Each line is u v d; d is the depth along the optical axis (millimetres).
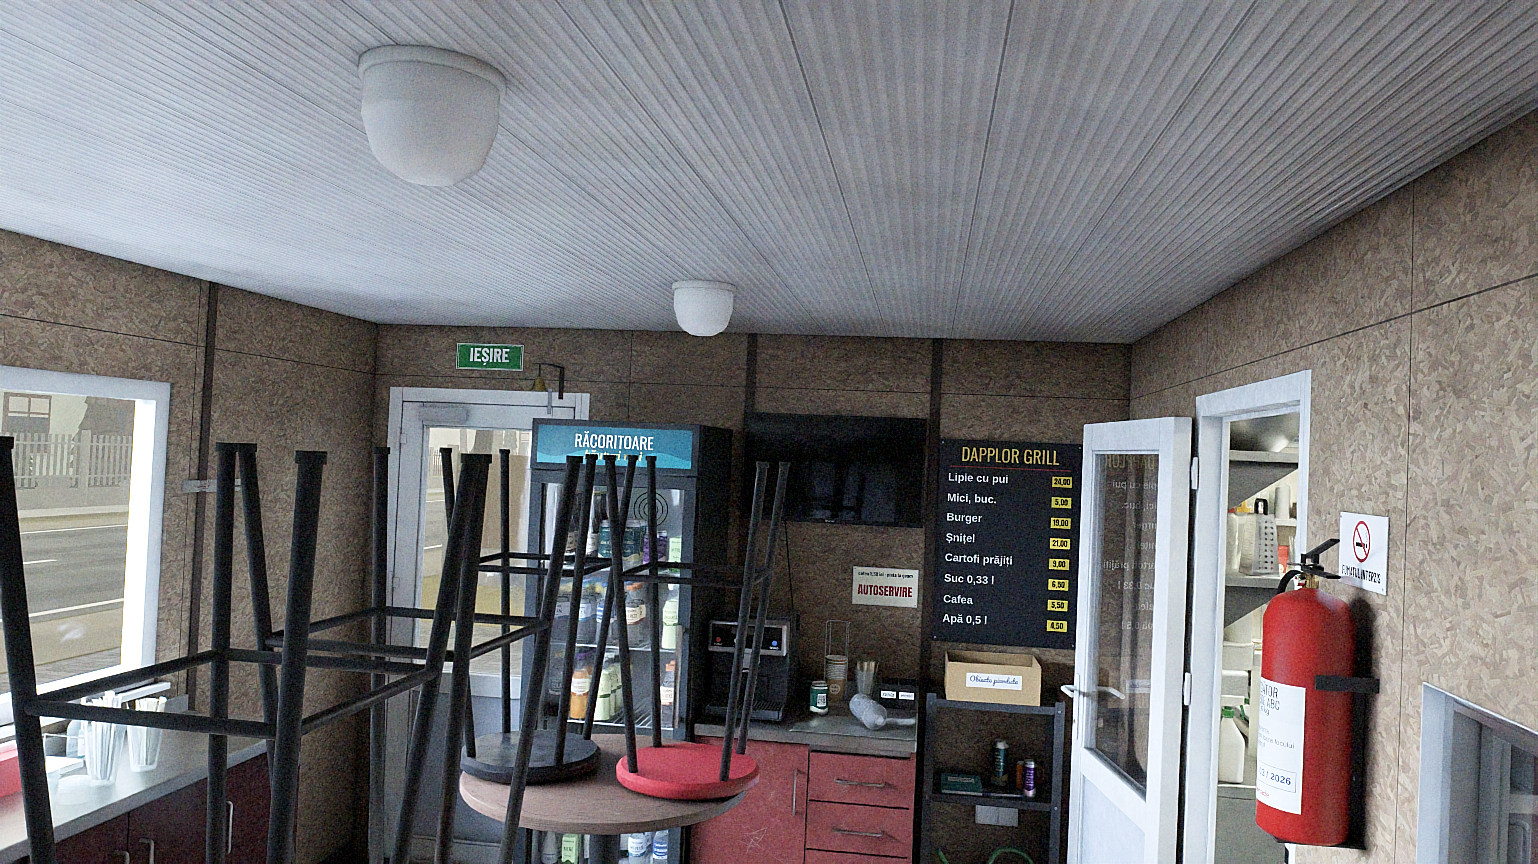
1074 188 1813
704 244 2448
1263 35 1142
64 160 1900
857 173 1781
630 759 2257
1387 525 1701
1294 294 2199
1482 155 1446
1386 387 1733
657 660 2492
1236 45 1173
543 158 1770
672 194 1983
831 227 2209
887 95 1392
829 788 3445
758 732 3460
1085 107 1402
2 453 979
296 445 3886
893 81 1339
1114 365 3999
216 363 3426
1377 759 1705
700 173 1824
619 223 2259
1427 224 1606
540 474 3575
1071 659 3983
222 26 1242
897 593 4080
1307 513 2075
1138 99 1362
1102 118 1443
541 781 2264
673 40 1235
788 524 4155
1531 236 1318
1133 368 3939
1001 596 4016
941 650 4053
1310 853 1975
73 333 2837
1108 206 1926
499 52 1295
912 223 2138
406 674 1242
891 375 4118
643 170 1820
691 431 3503
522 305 3660
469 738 2314
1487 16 1064
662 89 1406
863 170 1761
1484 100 1299
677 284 2999
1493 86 1251
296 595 937
